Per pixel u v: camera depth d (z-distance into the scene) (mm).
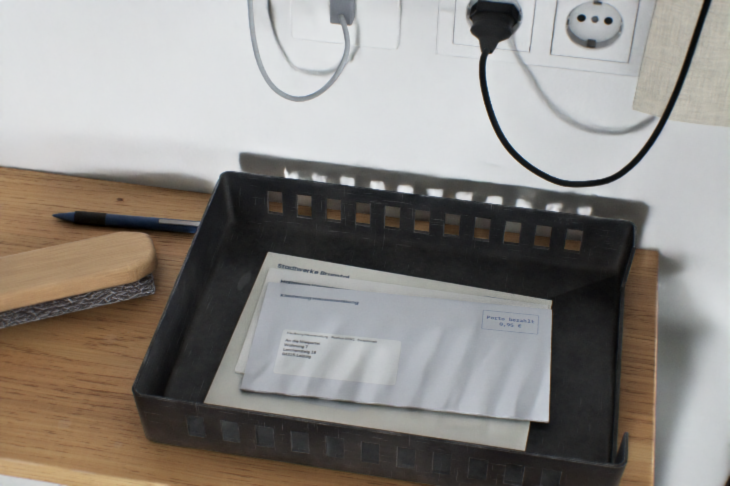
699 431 1190
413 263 1028
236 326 973
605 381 939
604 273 1021
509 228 1064
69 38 1013
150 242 994
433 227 1028
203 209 1079
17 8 1002
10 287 955
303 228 1052
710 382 1144
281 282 1005
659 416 1186
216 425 867
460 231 1025
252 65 998
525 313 980
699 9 846
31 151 1103
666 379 1151
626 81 947
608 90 955
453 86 978
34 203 1082
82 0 986
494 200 1047
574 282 1014
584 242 1010
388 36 946
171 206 1081
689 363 1133
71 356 957
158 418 874
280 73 999
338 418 909
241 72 1005
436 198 1009
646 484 877
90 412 918
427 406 912
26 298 958
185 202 1085
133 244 991
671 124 965
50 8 996
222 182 1027
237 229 1055
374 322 971
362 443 895
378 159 1039
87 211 1076
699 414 1175
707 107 895
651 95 903
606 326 980
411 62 970
